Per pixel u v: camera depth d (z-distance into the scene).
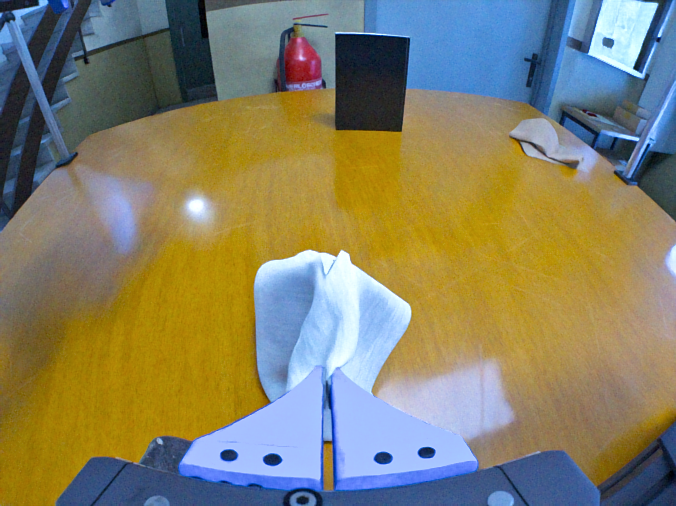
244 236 0.376
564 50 1.009
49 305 0.286
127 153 0.598
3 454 0.145
